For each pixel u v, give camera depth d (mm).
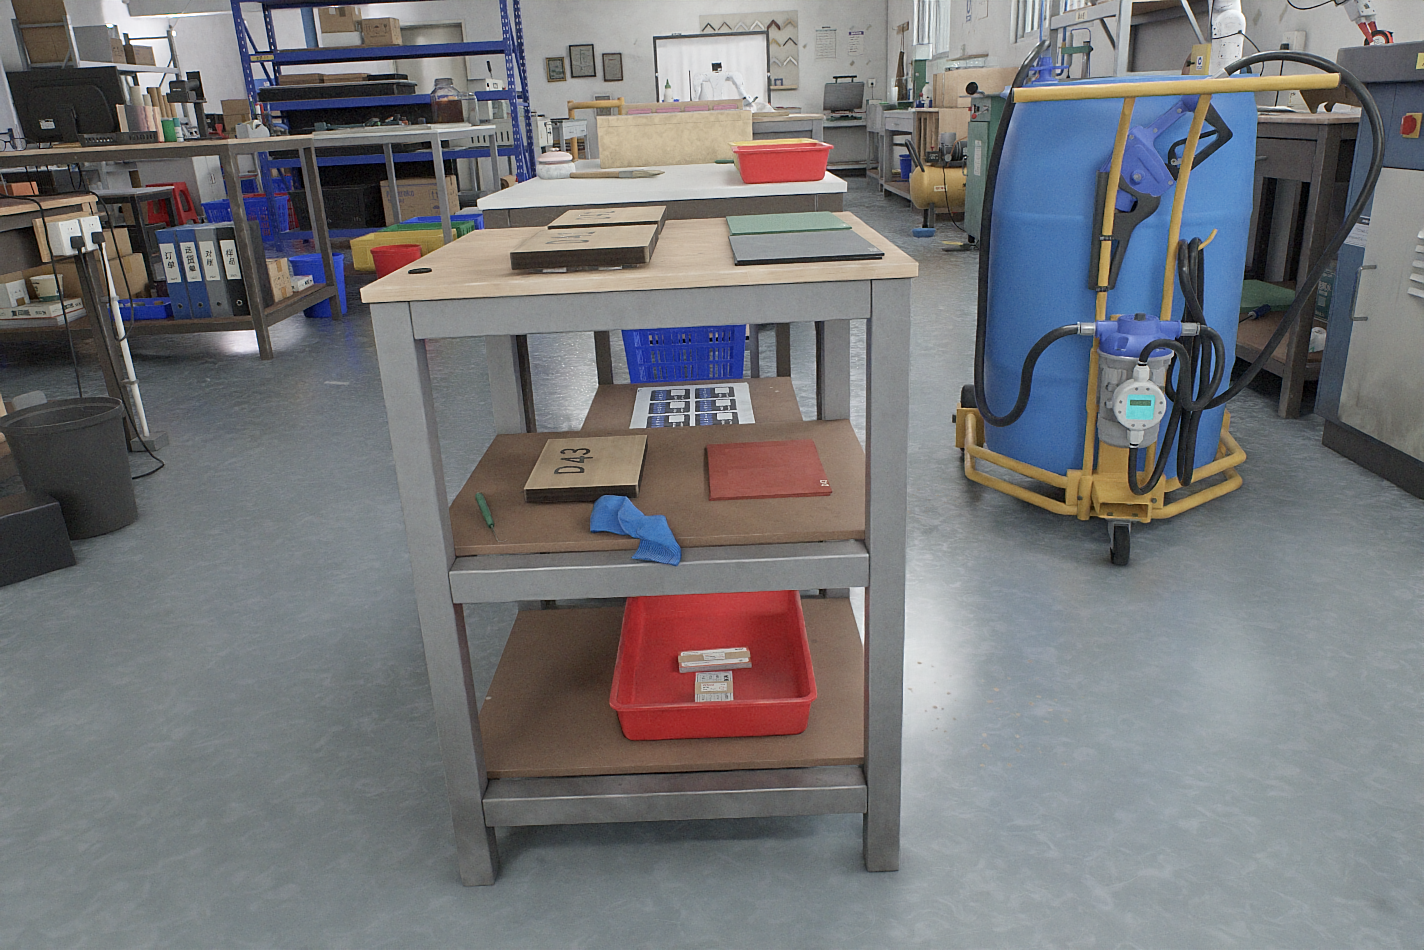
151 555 2303
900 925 1166
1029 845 1280
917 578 2010
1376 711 1514
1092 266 1962
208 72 17063
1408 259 2221
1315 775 1381
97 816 1421
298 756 1536
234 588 2115
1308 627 1757
